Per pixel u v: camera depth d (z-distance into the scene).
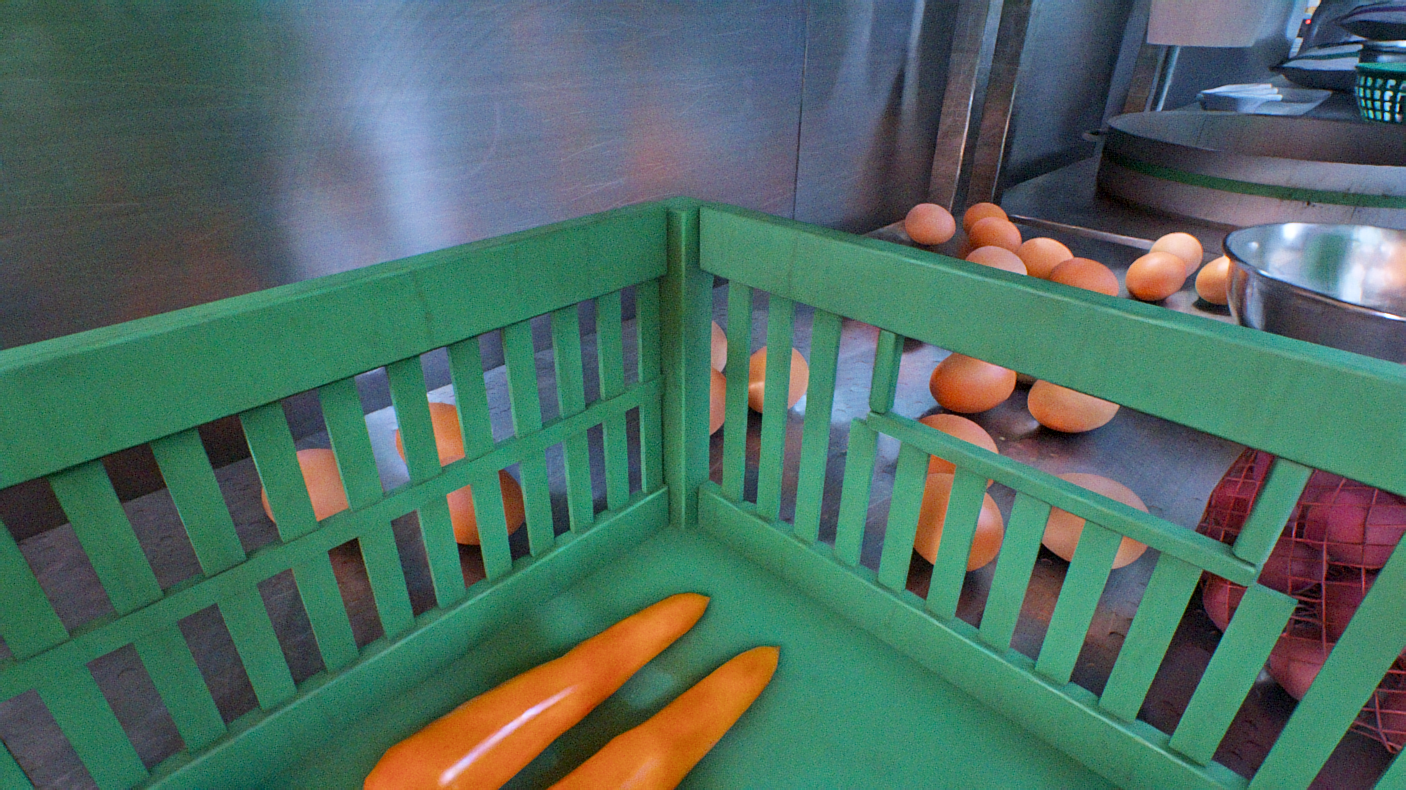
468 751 0.231
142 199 0.384
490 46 0.492
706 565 0.349
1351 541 0.262
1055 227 0.954
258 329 0.199
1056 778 0.255
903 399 0.506
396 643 0.274
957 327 0.234
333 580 0.248
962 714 0.277
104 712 0.209
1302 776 0.212
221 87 0.392
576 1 0.526
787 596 0.331
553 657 0.300
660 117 0.621
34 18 0.333
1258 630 0.207
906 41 0.849
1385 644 0.187
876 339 0.596
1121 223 0.952
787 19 0.692
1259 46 2.255
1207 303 0.674
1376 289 0.573
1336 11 2.222
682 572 0.345
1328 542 0.268
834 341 0.277
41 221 0.359
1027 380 0.511
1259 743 0.274
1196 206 0.931
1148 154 0.976
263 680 0.242
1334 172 0.832
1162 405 0.199
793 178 0.783
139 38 0.362
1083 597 0.241
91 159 0.364
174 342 0.186
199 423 0.197
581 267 0.273
